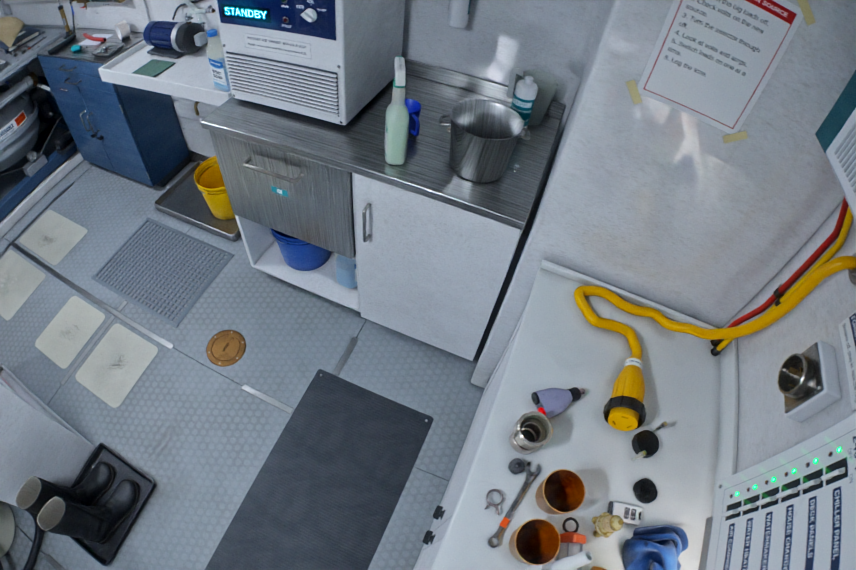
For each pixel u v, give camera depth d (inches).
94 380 65.11
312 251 74.05
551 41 51.07
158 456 59.66
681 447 33.61
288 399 68.02
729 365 36.99
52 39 72.99
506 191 48.05
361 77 50.28
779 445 26.07
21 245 80.32
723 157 29.18
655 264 39.71
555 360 37.93
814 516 15.08
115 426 61.22
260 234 76.47
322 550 54.99
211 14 64.36
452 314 63.44
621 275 42.55
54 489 44.39
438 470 63.60
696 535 29.03
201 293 77.88
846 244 24.99
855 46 18.38
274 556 53.64
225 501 57.35
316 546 55.19
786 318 30.86
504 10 50.24
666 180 32.93
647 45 25.88
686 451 33.40
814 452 17.09
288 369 71.08
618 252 40.59
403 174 48.19
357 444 64.80
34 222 84.67
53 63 69.85
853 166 17.63
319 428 65.67
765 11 20.31
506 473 31.78
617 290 42.11
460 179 48.52
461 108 47.07
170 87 59.70
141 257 81.33
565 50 51.24
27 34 75.40
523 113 51.22
